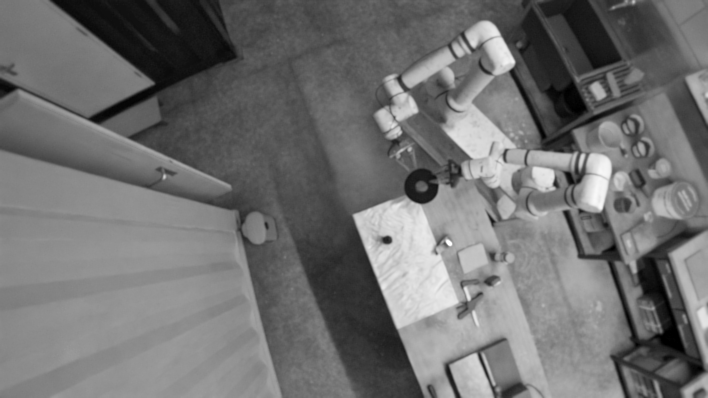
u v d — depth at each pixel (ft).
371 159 10.148
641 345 8.902
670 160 7.465
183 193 7.686
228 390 6.313
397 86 5.942
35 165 3.036
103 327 3.615
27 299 2.654
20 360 2.473
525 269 9.694
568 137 8.273
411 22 10.781
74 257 3.453
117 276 4.143
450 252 6.869
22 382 2.424
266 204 9.982
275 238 9.598
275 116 10.342
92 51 7.309
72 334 3.112
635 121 7.799
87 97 8.739
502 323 6.661
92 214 3.798
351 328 9.501
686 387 6.414
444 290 6.763
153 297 4.700
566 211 9.920
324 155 10.170
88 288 3.495
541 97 9.736
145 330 4.424
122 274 4.272
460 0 10.919
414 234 6.917
